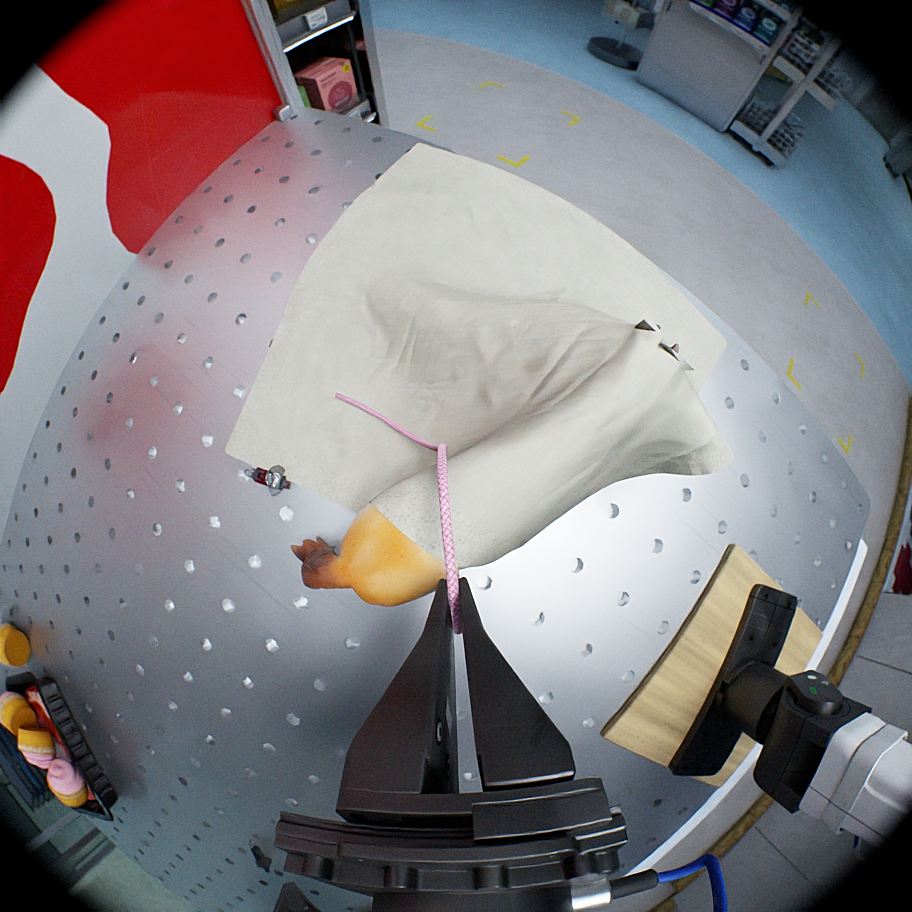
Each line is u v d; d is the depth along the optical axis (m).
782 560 0.272
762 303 1.258
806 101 1.601
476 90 1.403
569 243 0.303
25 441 0.281
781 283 1.273
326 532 0.280
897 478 1.162
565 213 0.307
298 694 0.265
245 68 0.234
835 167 1.442
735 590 0.260
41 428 0.293
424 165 0.315
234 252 0.308
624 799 0.249
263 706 0.263
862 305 1.275
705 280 1.265
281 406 0.289
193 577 0.276
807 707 0.139
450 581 0.125
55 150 0.131
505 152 1.337
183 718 0.260
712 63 0.985
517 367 0.198
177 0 0.097
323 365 0.292
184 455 0.287
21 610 0.268
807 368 1.226
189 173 0.298
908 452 1.142
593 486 0.188
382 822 0.061
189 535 0.280
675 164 1.346
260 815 0.248
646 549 0.276
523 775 0.063
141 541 0.279
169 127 0.226
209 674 0.266
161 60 0.149
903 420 1.198
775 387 0.290
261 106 0.299
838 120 1.614
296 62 0.499
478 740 0.074
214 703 0.263
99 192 0.212
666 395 0.139
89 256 0.253
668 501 0.280
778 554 0.272
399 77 1.428
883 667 0.749
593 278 0.299
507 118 1.369
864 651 0.907
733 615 0.258
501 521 0.153
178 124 0.232
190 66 0.181
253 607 0.273
